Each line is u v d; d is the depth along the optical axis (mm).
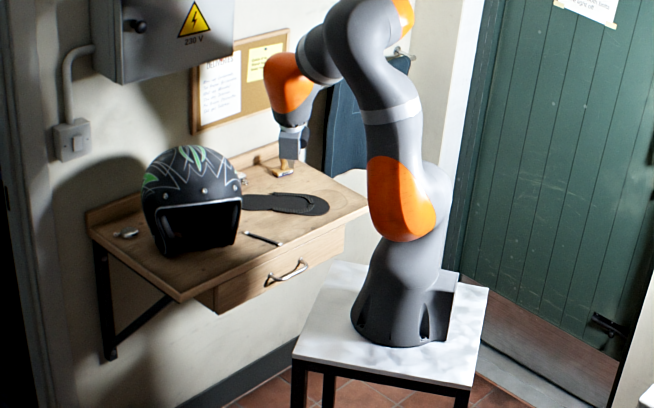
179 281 2170
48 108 2018
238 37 2440
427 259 2188
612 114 2982
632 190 3054
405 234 2045
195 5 2109
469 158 3325
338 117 2837
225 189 2179
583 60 2962
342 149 2934
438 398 3390
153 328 2651
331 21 1870
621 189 3075
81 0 1967
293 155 2357
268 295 3070
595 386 3473
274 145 2740
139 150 2316
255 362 3157
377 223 2039
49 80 1988
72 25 1976
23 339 3131
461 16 2963
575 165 3137
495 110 3229
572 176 3161
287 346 3284
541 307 3467
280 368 3306
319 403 3228
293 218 2506
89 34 2027
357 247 3409
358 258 3447
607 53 2906
